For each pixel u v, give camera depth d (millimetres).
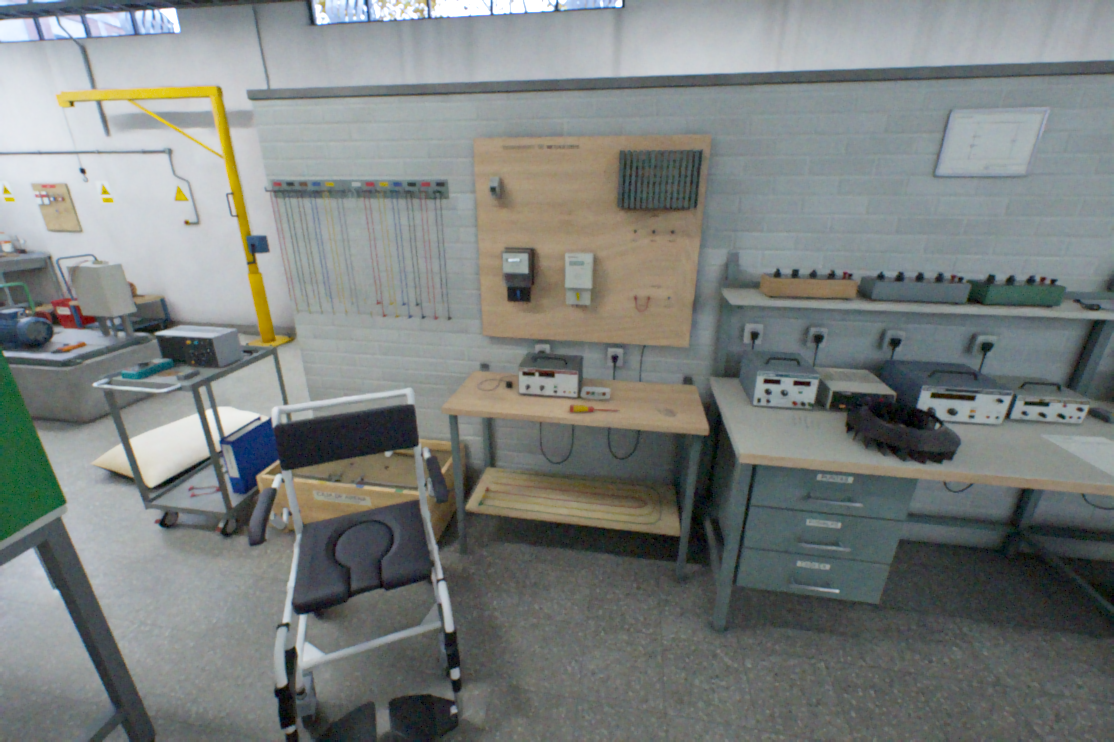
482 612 1974
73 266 3665
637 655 1794
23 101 5213
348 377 2616
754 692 1663
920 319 2023
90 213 5560
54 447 3218
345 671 1732
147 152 5174
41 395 3521
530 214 2107
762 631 1892
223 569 2193
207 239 5418
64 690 1664
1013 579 2148
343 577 1518
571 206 2066
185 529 2449
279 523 1596
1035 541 2139
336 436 1705
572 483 2427
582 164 2000
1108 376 1977
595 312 2212
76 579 1260
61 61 4983
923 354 2070
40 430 3442
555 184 2046
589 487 2395
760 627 1910
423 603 2016
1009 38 3648
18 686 1677
